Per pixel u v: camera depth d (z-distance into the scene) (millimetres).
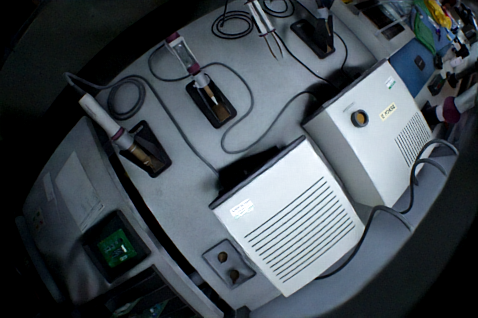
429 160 178
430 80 447
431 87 426
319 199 285
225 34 446
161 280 390
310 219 283
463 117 438
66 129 1348
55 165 423
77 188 418
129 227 397
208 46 447
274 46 447
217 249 407
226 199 287
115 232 404
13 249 373
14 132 960
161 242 1281
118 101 436
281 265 277
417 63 444
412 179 228
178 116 432
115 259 398
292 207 284
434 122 402
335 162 384
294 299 337
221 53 445
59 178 420
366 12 392
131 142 321
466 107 258
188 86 421
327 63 444
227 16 450
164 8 1391
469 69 318
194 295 400
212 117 416
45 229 407
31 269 370
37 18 511
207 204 418
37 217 408
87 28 963
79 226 410
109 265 397
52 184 419
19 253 366
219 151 426
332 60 445
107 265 399
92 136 432
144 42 1405
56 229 408
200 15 1423
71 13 732
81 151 427
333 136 326
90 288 394
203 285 1256
